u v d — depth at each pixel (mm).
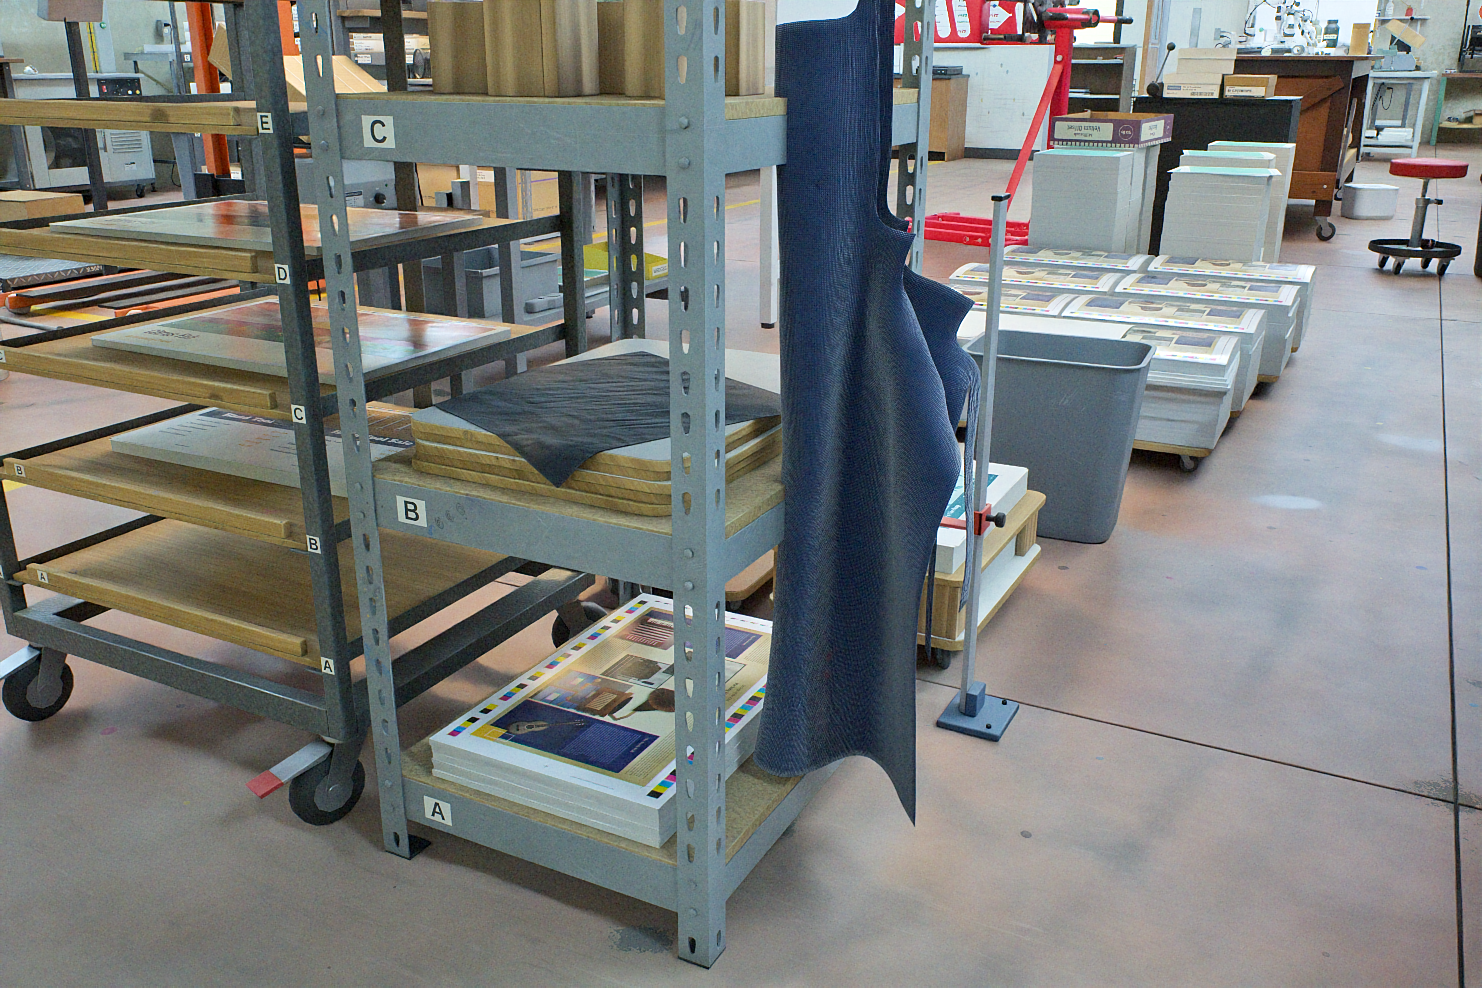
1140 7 15438
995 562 2189
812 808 1658
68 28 5157
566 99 1153
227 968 1365
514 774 1447
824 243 1248
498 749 1472
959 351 1292
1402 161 5604
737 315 4774
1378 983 1349
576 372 1578
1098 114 5276
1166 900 1480
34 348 1756
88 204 8160
